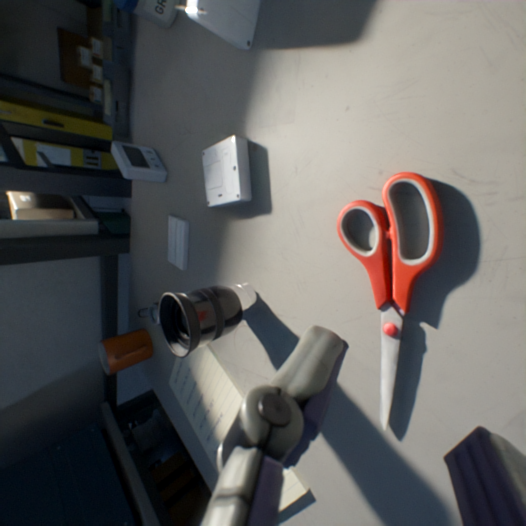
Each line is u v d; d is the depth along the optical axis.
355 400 0.243
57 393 0.739
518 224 0.149
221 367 0.391
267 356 0.322
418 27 0.167
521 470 0.055
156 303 0.467
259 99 0.267
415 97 0.174
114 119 0.887
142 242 0.545
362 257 0.206
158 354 0.582
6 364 0.601
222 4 0.225
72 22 2.098
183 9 0.330
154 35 0.386
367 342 0.226
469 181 0.161
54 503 0.586
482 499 0.054
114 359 0.535
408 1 0.168
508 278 0.156
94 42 1.934
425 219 0.181
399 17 0.173
